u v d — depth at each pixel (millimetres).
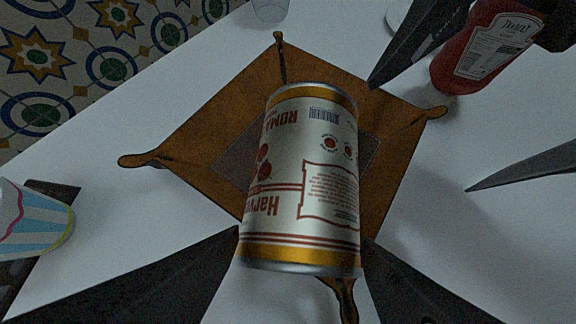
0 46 368
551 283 216
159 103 274
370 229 181
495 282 212
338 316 190
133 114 264
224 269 83
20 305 175
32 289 180
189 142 213
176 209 219
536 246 231
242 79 242
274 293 194
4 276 179
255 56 324
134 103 271
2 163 456
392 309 68
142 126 257
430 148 276
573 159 68
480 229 235
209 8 668
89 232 203
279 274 201
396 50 110
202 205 223
